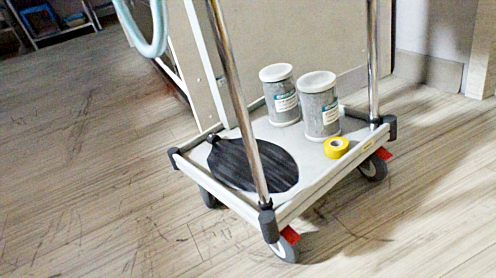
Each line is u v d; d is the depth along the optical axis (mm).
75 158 1405
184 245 869
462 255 685
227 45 494
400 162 940
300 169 773
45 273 906
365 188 889
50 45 3682
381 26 1262
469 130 987
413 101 1176
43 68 2868
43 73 2725
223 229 884
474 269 658
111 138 1483
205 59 891
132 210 1036
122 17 623
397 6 1247
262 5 1039
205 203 913
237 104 542
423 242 725
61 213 1109
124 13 620
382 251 728
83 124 1685
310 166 774
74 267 898
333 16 1159
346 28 1201
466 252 688
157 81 1967
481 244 696
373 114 806
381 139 806
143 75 2119
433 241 722
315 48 1181
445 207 786
